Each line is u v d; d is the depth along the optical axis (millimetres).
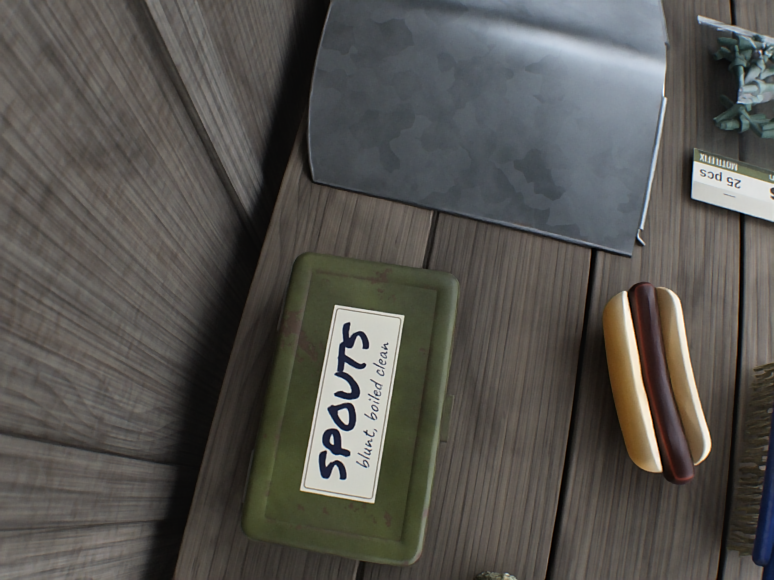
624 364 435
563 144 506
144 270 365
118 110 297
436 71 514
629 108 502
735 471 448
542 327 484
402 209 515
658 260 501
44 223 256
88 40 256
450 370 473
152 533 450
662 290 447
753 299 491
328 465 394
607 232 501
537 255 502
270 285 494
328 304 428
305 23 586
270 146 566
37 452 268
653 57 505
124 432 376
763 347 478
